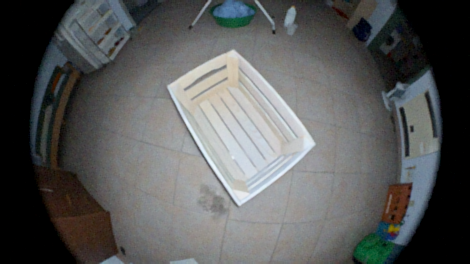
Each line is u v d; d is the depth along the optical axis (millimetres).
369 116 689
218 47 830
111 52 789
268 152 622
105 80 826
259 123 659
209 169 623
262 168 603
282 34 883
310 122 679
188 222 548
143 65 822
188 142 658
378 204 486
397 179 491
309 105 706
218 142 637
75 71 714
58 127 529
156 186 596
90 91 815
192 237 522
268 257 480
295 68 778
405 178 359
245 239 523
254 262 473
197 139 383
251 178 561
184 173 617
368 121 678
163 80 766
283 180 603
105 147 648
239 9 743
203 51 823
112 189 571
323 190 577
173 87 445
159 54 843
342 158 619
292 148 480
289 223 540
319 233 503
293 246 493
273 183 601
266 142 635
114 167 613
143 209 553
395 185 424
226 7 729
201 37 873
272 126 608
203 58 803
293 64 787
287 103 708
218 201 581
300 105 705
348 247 418
